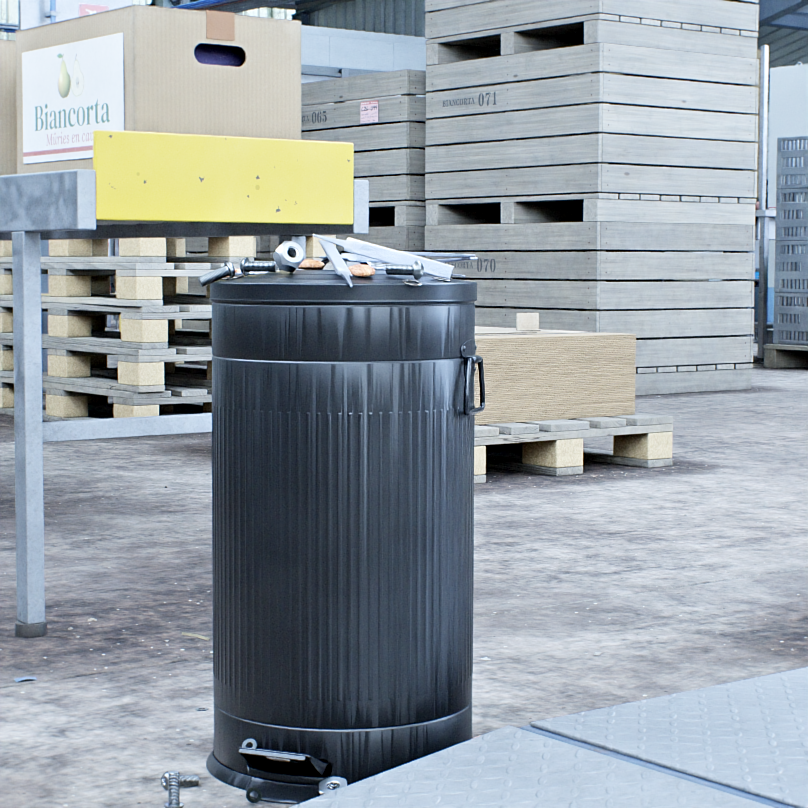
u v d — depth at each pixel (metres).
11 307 6.944
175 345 6.416
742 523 4.091
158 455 5.489
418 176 8.903
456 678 2.042
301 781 1.982
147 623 2.934
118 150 2.659
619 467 5.209
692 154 8.129
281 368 1.955
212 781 2.041
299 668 1.972
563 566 3.501
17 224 2.784
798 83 13.047
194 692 2.464
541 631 2.881
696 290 8.205
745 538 3.867
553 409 5.098
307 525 1.958
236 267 6.307
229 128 2.807
